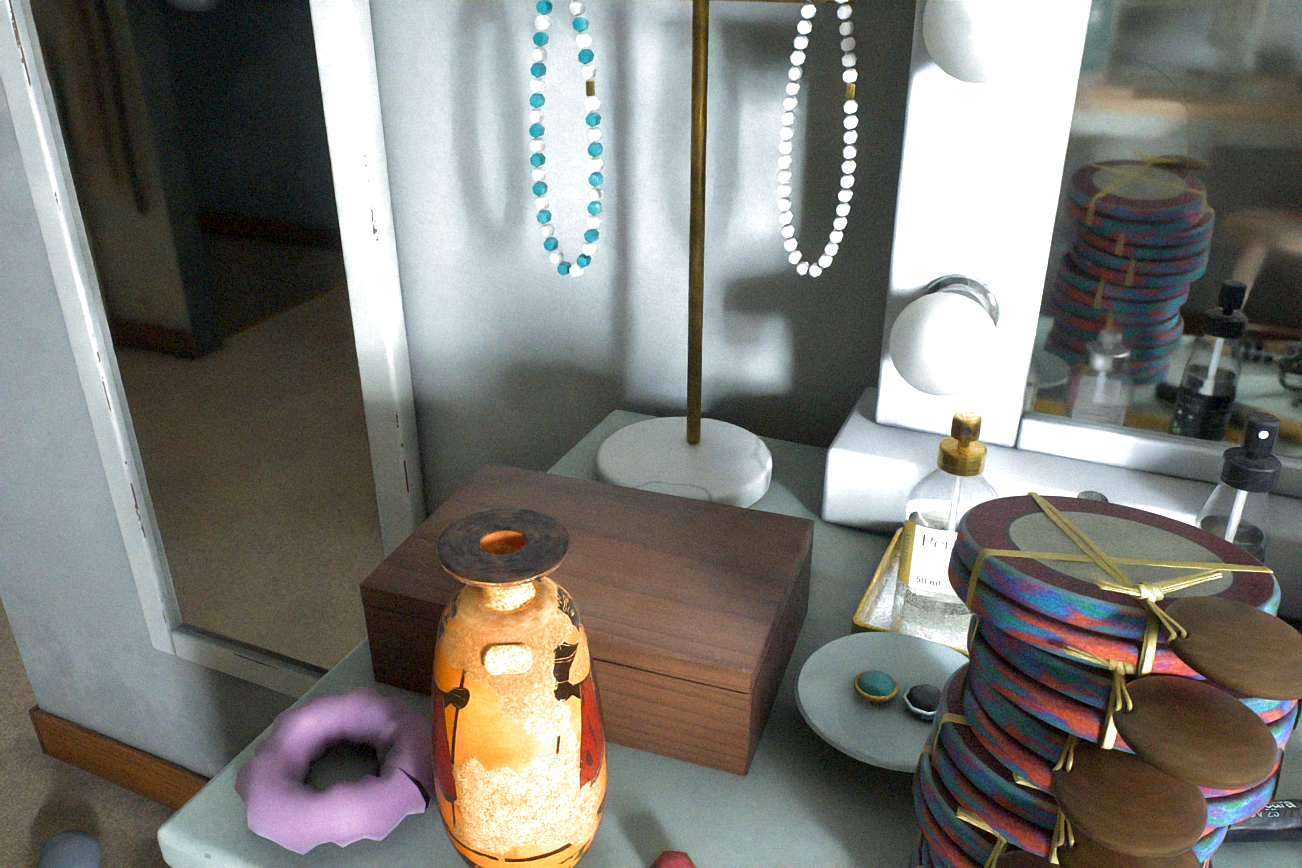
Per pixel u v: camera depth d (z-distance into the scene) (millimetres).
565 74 757
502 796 374
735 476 694
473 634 361
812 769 480
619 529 553
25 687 1672
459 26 776
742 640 468
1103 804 294
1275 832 430
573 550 535
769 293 763
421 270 885
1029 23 478
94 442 1180
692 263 679
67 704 1466
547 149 789
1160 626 303
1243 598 317
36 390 1185
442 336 906
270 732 503
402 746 458
